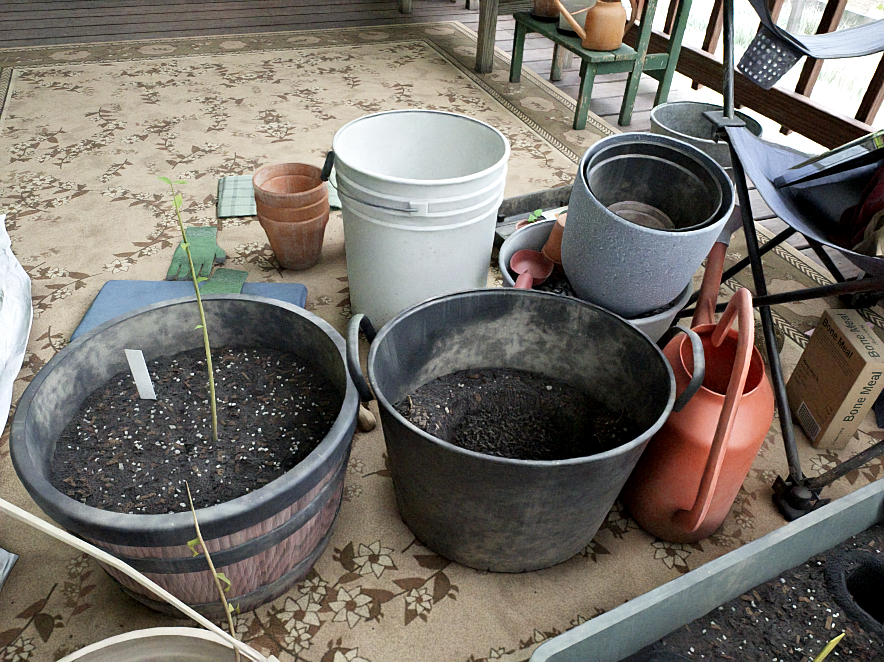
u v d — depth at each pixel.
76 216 1.557
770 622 0.765
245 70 2.398
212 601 0.775
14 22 2.756
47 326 1.245
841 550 0.844
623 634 0.704
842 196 1.054
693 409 0.831
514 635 0.825
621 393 0.926
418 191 1.017
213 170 1.771
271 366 0.922
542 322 0.963
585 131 2.090
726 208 0.956
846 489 1.026
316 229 1.356
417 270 1.115
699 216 0.998
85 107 2.070
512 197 1.607
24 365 1.161
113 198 1.632
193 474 0.773
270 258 1.457
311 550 0.831
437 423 0.915
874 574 0.832
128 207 1.601
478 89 2.348
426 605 0.850
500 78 2.450
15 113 2.007
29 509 0.936
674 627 0.754
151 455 0.790
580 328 0.944
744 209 1.046
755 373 0.947
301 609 0.839
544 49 2.781
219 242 1.496
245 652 0.513
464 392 0.964
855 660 0.731
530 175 1.831
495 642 0.817
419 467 0.780
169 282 1.312
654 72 2.155
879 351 0.988
